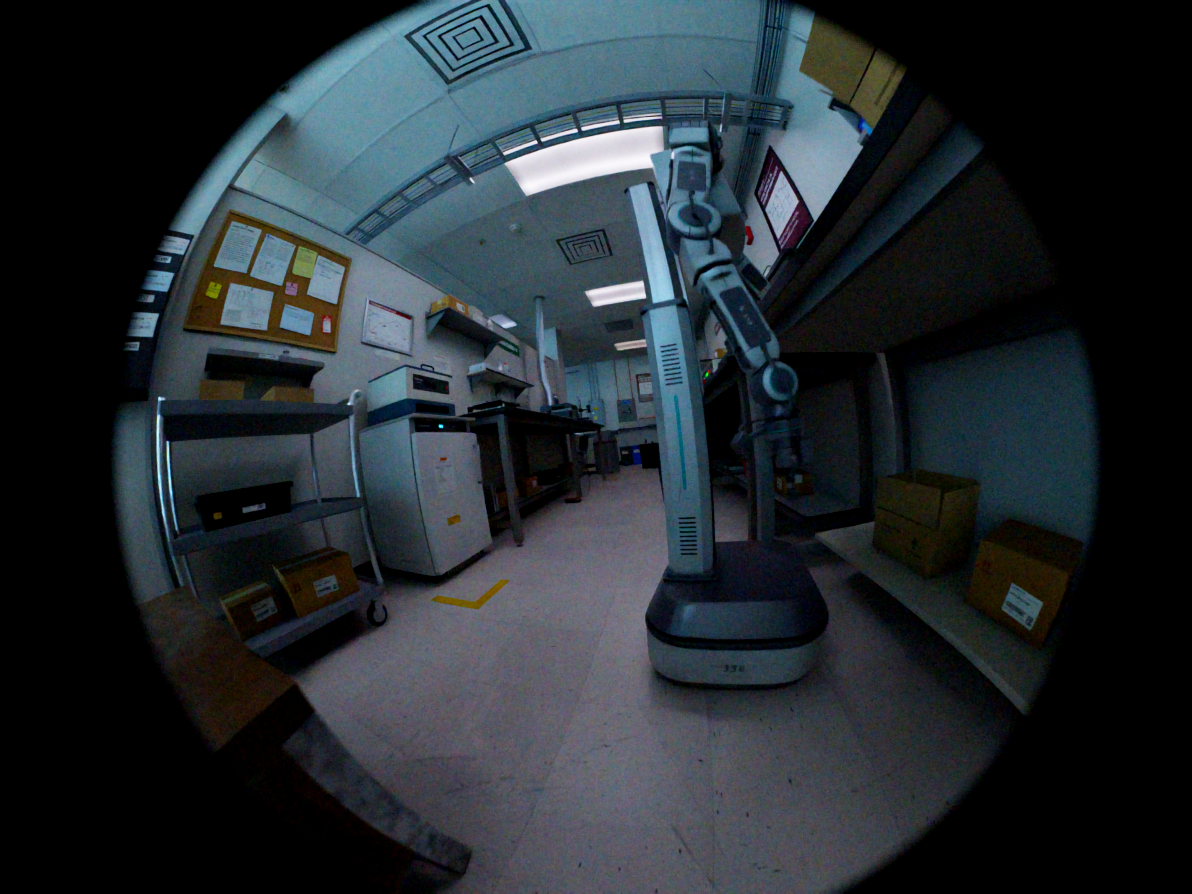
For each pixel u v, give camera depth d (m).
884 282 0.315
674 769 0.323
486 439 2.655
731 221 0.498
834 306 0.464
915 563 0.438
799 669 0.421
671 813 0.225
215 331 0.338
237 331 0.462
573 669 0.661
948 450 0.536
